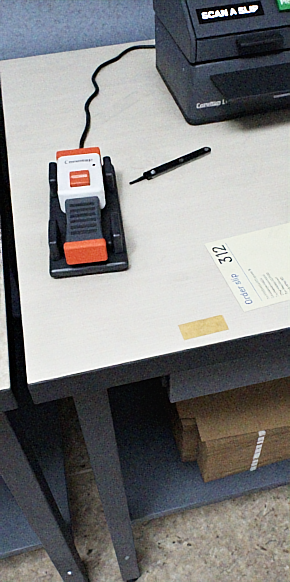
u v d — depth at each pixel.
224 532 1.215
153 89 0.814
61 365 0.461
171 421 1.115
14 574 1.174
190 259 0.547
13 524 1.024
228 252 0.551
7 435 0.594
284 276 0.524
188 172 0.656
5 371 0.460
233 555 1.181
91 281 0.532
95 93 0.802
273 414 0.981
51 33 0.920
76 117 0.764
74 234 0.511
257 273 0.528
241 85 0.656
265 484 1.056
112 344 0.475
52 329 0.490
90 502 1.276
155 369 0.477
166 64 0.785
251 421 0.973
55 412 1.189
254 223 0.583
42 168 0.677
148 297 0.513
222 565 1.168
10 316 0.531
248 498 1.266
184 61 0.688
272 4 0.664
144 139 0.715
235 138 0.706
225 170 0.655
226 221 0.587
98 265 0.528
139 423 1.161
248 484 1.057
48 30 0.915
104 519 1.247
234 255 0.548
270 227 0.576
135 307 0.505
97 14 0.915
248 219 0.588
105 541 1.213
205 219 0.591
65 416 1.440
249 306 0.498
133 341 0.476
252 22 0.656
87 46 0.950
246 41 0.648
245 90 0.647
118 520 0.866
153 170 0.653
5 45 0.916
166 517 1.244
